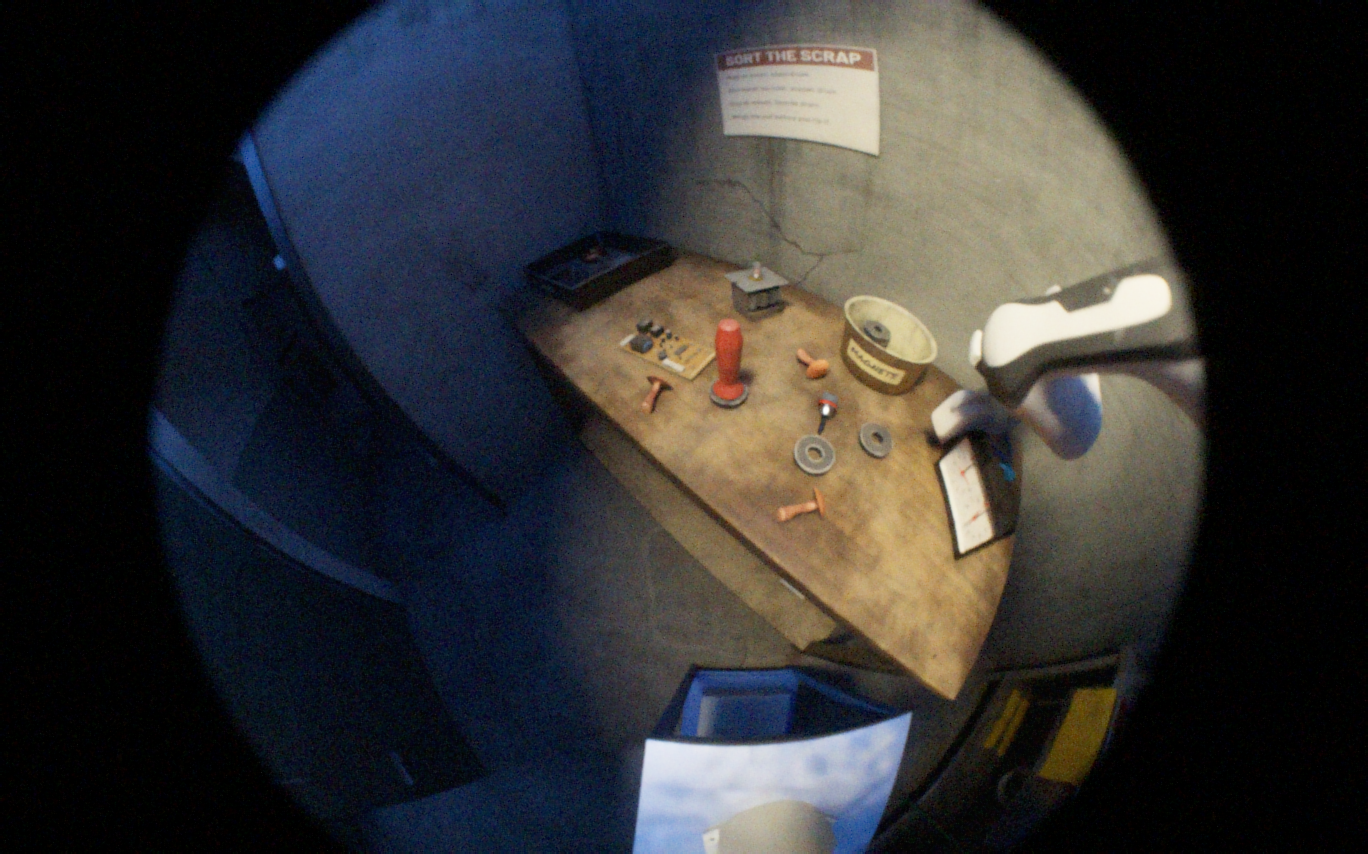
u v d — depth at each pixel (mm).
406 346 622
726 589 1043
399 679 568
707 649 918
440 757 366
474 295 723
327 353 1325
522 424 1176
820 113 232
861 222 372
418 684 661
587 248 843
